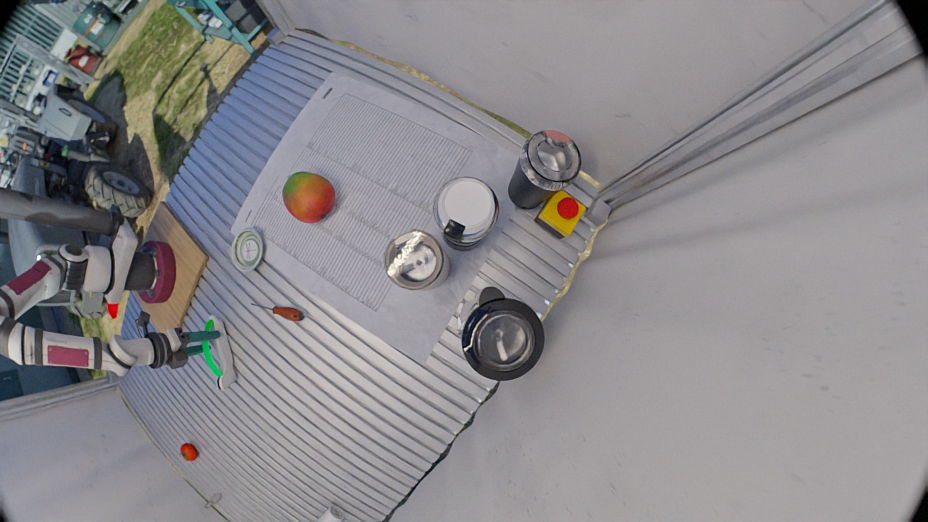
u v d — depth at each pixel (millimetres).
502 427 418
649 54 236
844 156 76
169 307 538
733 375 132
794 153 132
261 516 537
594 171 547
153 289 493
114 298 369
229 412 549
